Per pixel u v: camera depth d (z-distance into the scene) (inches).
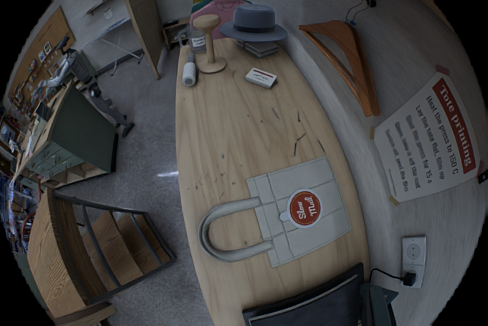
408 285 4.95
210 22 14.36
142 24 41.20
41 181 29.09
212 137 18.48
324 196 16.28
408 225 8.21
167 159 52.88
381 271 10.00
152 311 31.88
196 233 14.69
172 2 53.43
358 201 16.18
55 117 18.31
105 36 51.22
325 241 14.48
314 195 16.26
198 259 13.71
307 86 22.38
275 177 16.92
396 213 10.12
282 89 21.72
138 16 35.55
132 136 55.84
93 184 47.45
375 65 9.49
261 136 18.73
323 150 18.27
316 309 8.88
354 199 16.28
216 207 15.41
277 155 17.95
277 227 15.07
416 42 3.53
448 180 3.80
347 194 16.50
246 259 13.95
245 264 13.75
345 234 14.78
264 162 17.60
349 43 9.41
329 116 20.05
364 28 8.25
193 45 22.91
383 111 10.62
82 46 44.14
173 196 48.50
